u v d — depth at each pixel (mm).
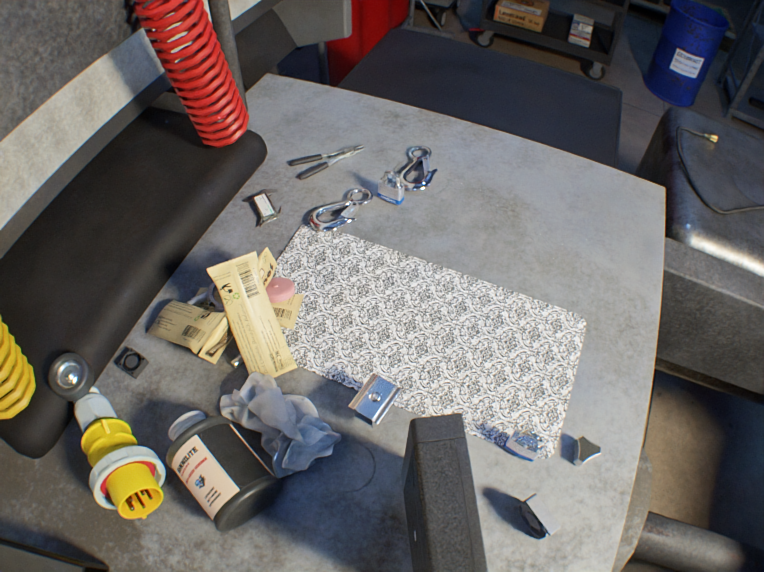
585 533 502
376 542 503
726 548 723
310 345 647
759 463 1447
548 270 728
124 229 700
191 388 608
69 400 533
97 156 804
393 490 540
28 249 676
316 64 2862
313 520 516
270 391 546
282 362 615
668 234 938
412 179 837
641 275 725
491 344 651
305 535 505
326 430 554
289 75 2788
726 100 2896
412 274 717
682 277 755
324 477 547
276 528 509
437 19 3074
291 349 643
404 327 665
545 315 678
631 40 3295
